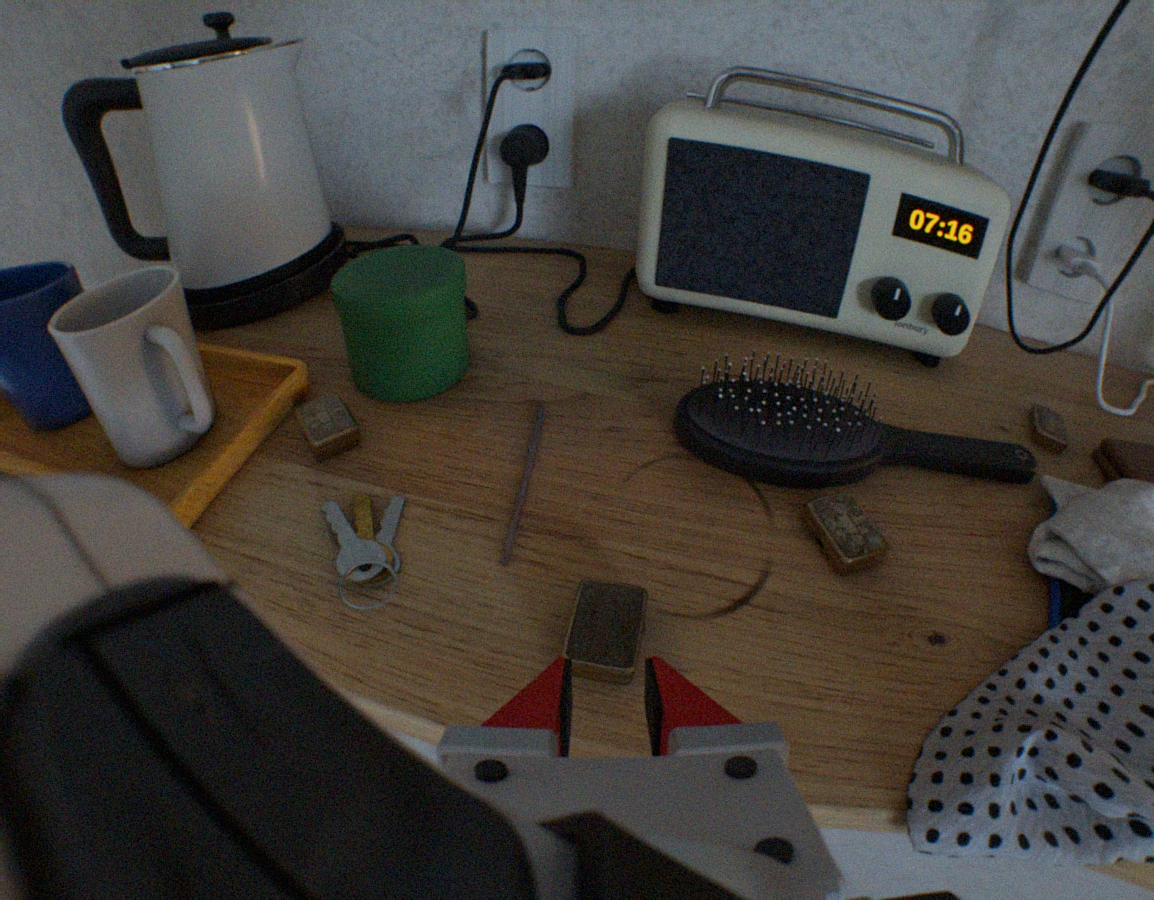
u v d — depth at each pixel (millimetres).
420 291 313
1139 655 198
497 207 553
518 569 262
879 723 204
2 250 778
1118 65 330
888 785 182
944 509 297
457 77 475
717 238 385
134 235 410
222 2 453
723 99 385
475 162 412
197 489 263
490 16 431
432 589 251
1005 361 433
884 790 181
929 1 338
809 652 231
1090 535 235
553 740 119
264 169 380
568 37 422
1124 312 430
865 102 330
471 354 394
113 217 387
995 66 351
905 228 343
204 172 353
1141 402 403
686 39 413
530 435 332
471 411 347
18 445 297
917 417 362
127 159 600
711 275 403
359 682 213
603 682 221
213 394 345
